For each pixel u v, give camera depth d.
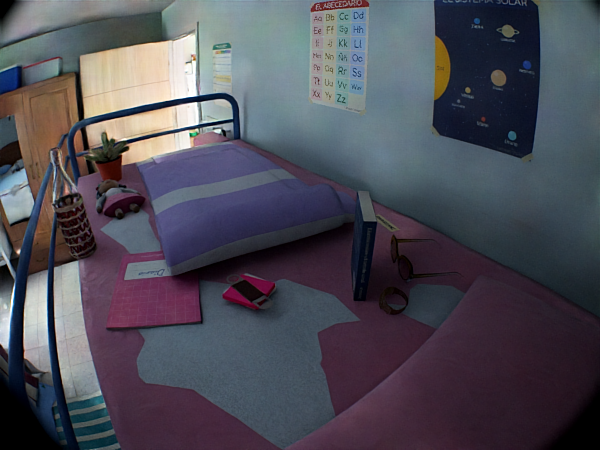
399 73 0.873
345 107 1.099
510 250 0.733
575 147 0.521
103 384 0.388
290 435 0.354
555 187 0.590
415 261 0.739
